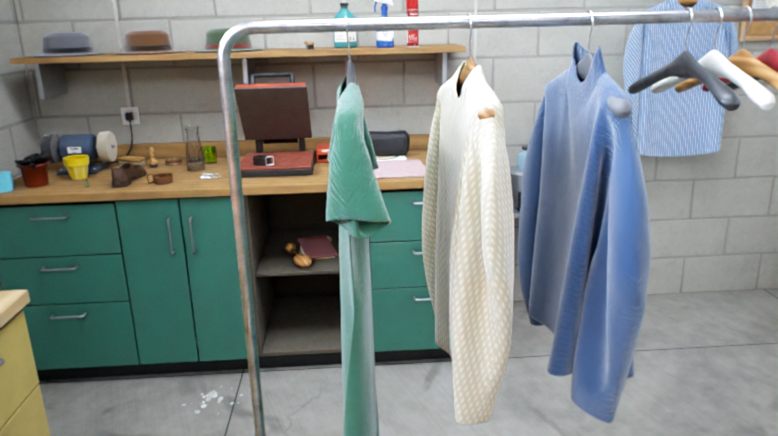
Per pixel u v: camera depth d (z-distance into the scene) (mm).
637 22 1259
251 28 1212
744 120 3375
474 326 1184
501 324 1146
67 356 2826
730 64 1235
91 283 2731
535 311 1571
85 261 2700
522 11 3135
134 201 2637
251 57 2824
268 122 2966
